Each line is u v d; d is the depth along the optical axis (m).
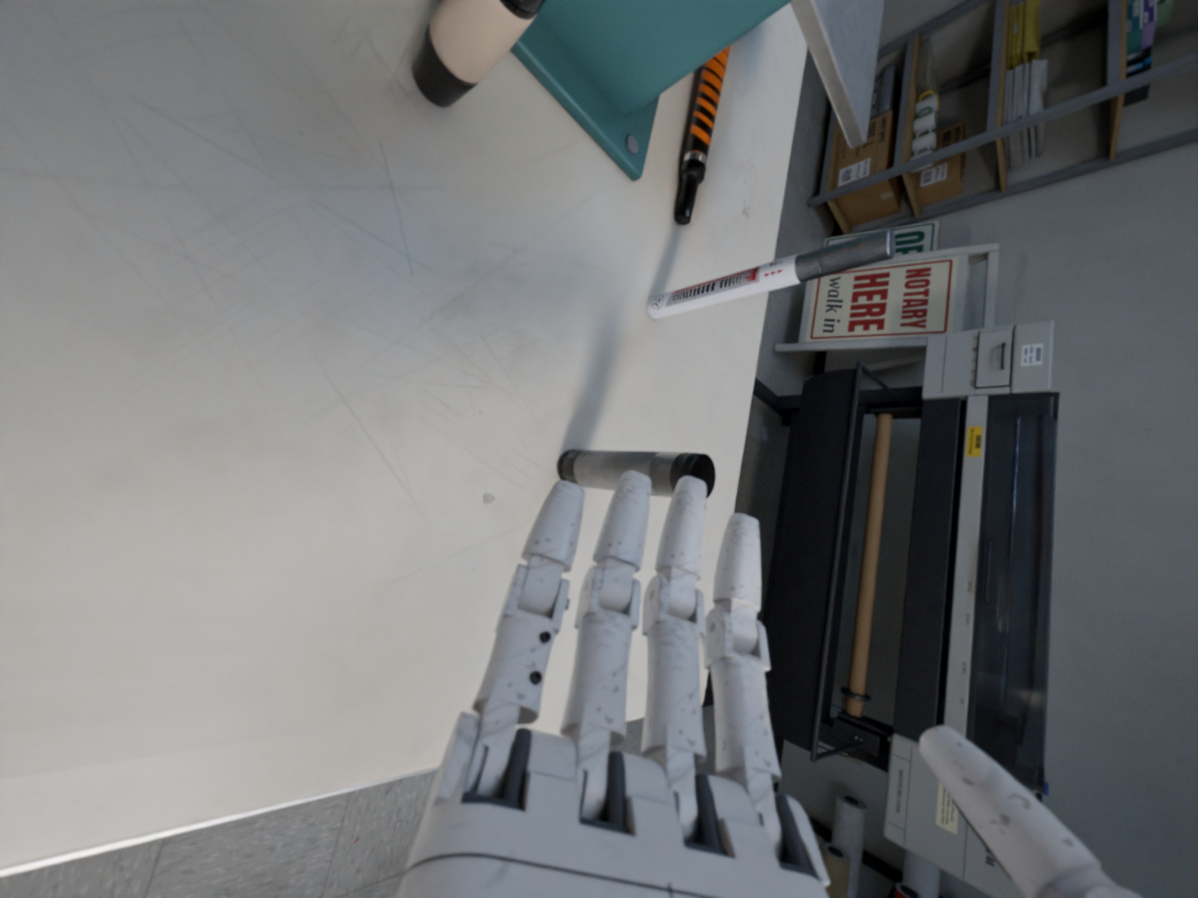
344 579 0.170
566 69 0.228
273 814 0.891
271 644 0.154
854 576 2.384
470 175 0.201
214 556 0.143
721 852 0.081
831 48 0.228
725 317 0.359
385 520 0.179
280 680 0.156
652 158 0.290
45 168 0.117
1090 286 2.034
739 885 0.075
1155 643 1.648
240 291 0.146
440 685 0.198
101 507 0.126
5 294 0.113
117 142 0.126
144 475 0.131
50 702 0.120
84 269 0.122
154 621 0.134
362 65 0.169
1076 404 1.963
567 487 0.124
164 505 0.135
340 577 0.169
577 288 0.248
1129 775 1.612
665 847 0.076
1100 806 1.638
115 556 0.128
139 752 0.132
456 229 0.197
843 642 2.340
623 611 0.118
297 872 0.922
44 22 0.116
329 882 0.965
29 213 0.115
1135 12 1.861
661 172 0.297
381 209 0.175
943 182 2.411
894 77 2.612
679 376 0.317
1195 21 2.023
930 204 2.618
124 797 0.130
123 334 0.128
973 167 2.508
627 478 0.136
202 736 0.142
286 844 0.907
